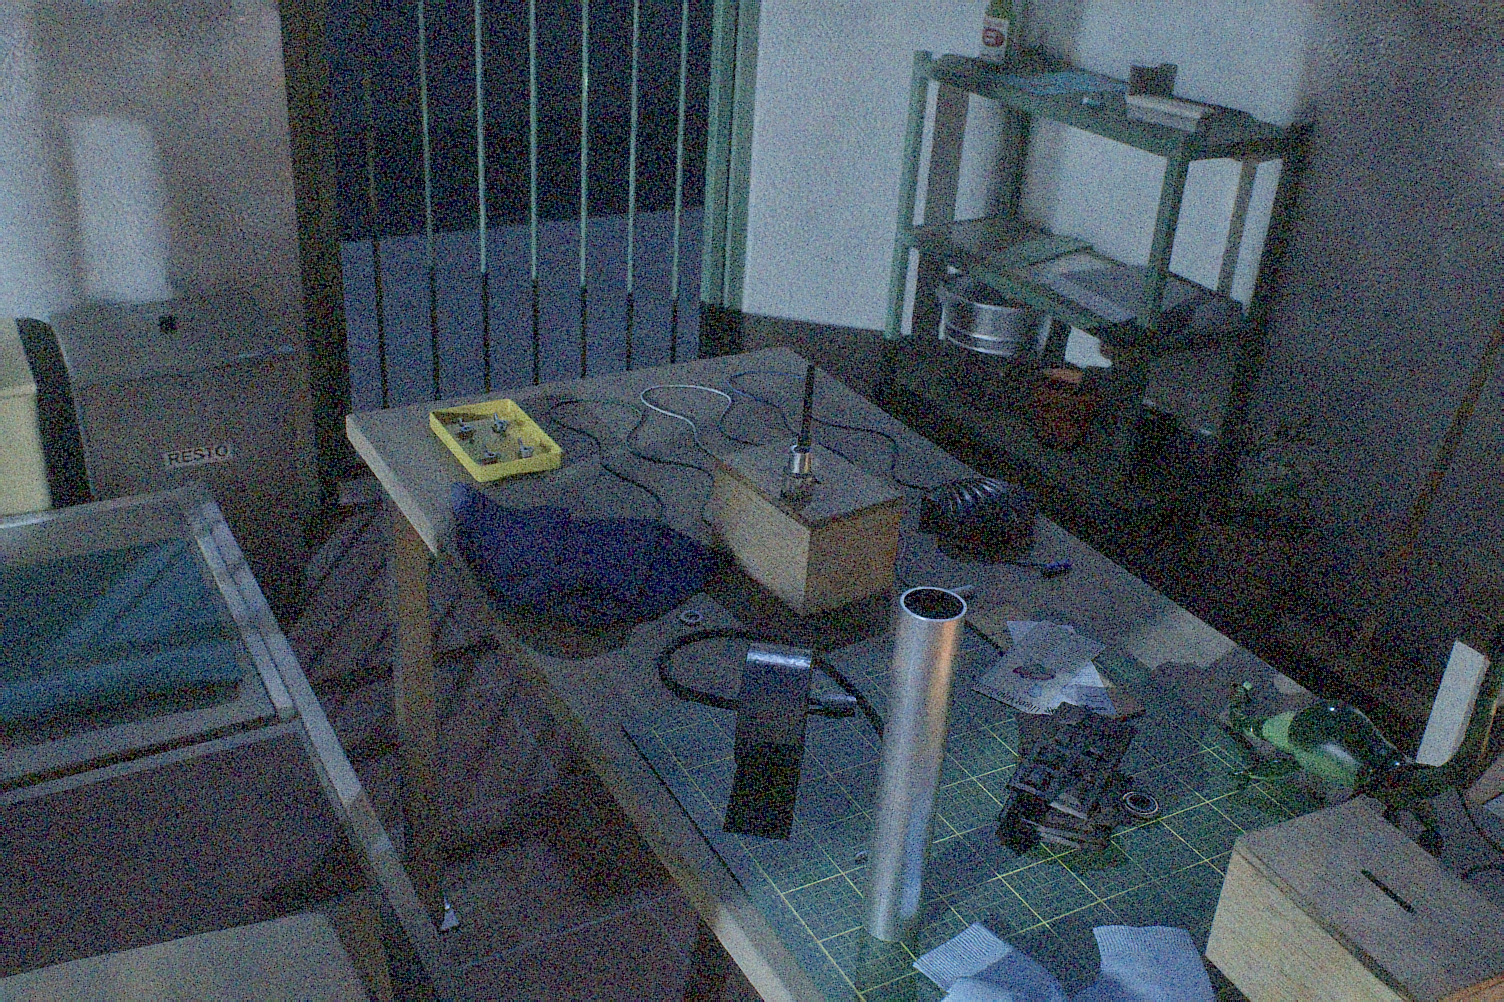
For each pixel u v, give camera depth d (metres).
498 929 1.988
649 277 4.512
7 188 2.455
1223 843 1.070
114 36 2.439
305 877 1.603
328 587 2.761
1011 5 3.101
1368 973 0.835
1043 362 3.527
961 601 0.870
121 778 1.735
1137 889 1.020
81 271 2.571
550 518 1.387
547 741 2.372
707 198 3.210
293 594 2.653
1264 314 2.885
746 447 1.648
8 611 2.027
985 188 3.525
